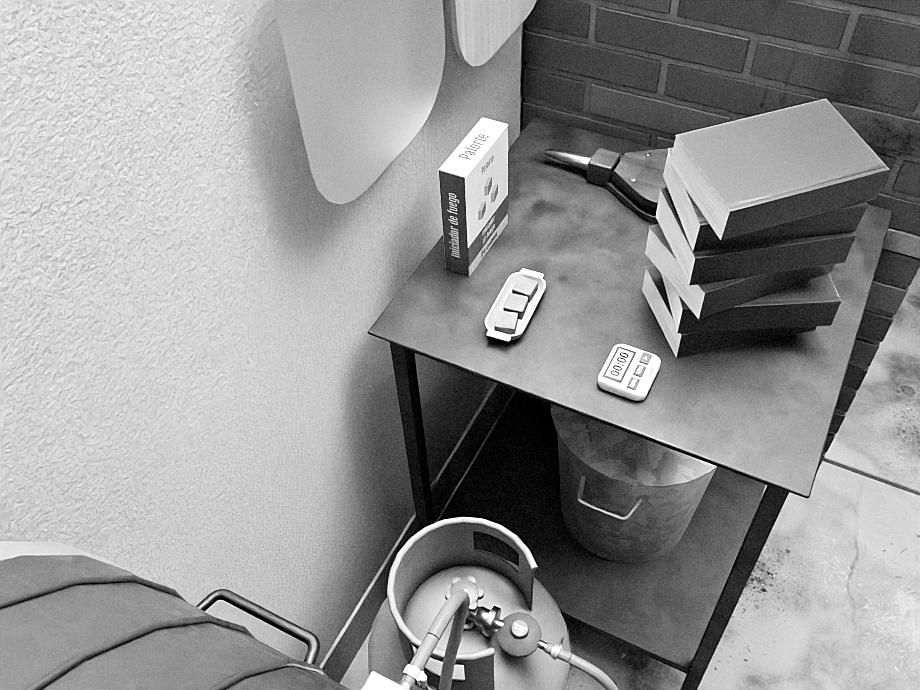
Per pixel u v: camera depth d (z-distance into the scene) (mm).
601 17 1355
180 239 843
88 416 808
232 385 1009
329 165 941
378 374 1376
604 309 1206
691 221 1009
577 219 1332
